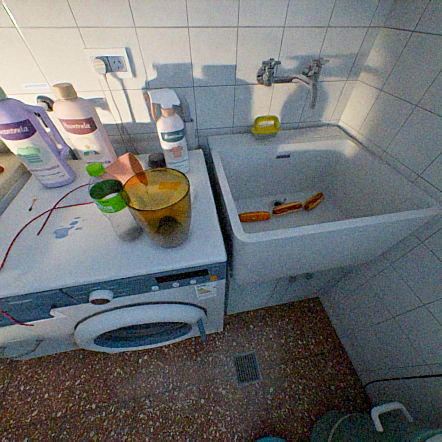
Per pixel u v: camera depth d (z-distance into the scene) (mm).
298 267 647
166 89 500
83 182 639
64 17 511
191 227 519
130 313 559
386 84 661
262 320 1146
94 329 557
